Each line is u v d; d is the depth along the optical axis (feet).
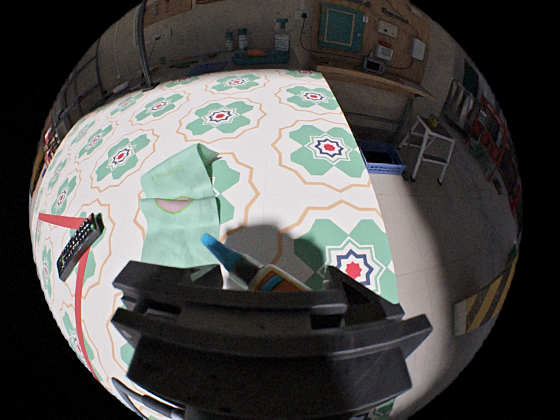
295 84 1.710
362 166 1.070
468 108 5.715
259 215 0.883
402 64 3.248
